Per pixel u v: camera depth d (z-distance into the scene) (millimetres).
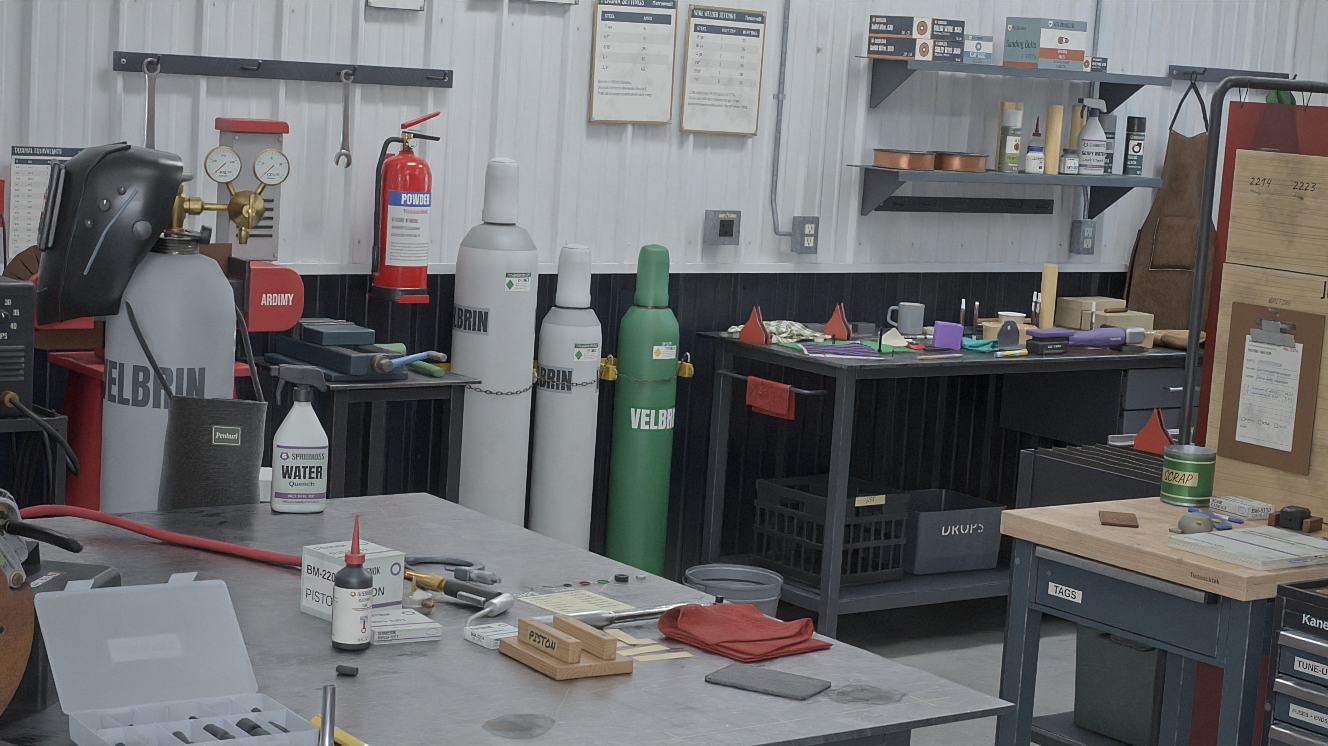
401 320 6620
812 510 6990
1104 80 7770
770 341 7061
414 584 3472
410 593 3461
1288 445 4731
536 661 3192
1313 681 4018
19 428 5260
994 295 7995
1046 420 7731
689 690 3143
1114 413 7494
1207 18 8410
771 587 6689
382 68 6433
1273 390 4757
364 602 3226
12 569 2501
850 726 3022
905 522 7260
